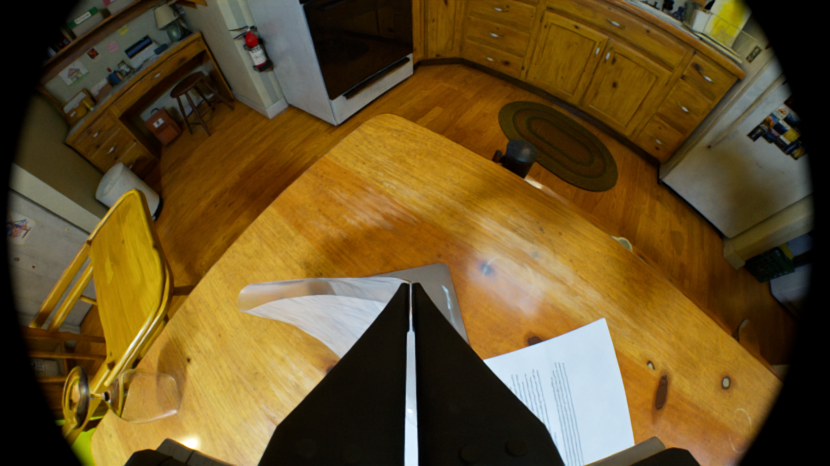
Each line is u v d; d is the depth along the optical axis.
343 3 0.884
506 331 0.269
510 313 0.278
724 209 0.927
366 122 0.439
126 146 1.203
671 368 0.216
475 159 0.389
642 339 0.243
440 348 0.075
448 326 0.090
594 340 0.252
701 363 0.208
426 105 1.615
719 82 0.646
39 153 0.524
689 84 0.796
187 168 1.486
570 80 1.354
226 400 0.229
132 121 1.400
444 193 0.359
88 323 0.897
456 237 0.327
